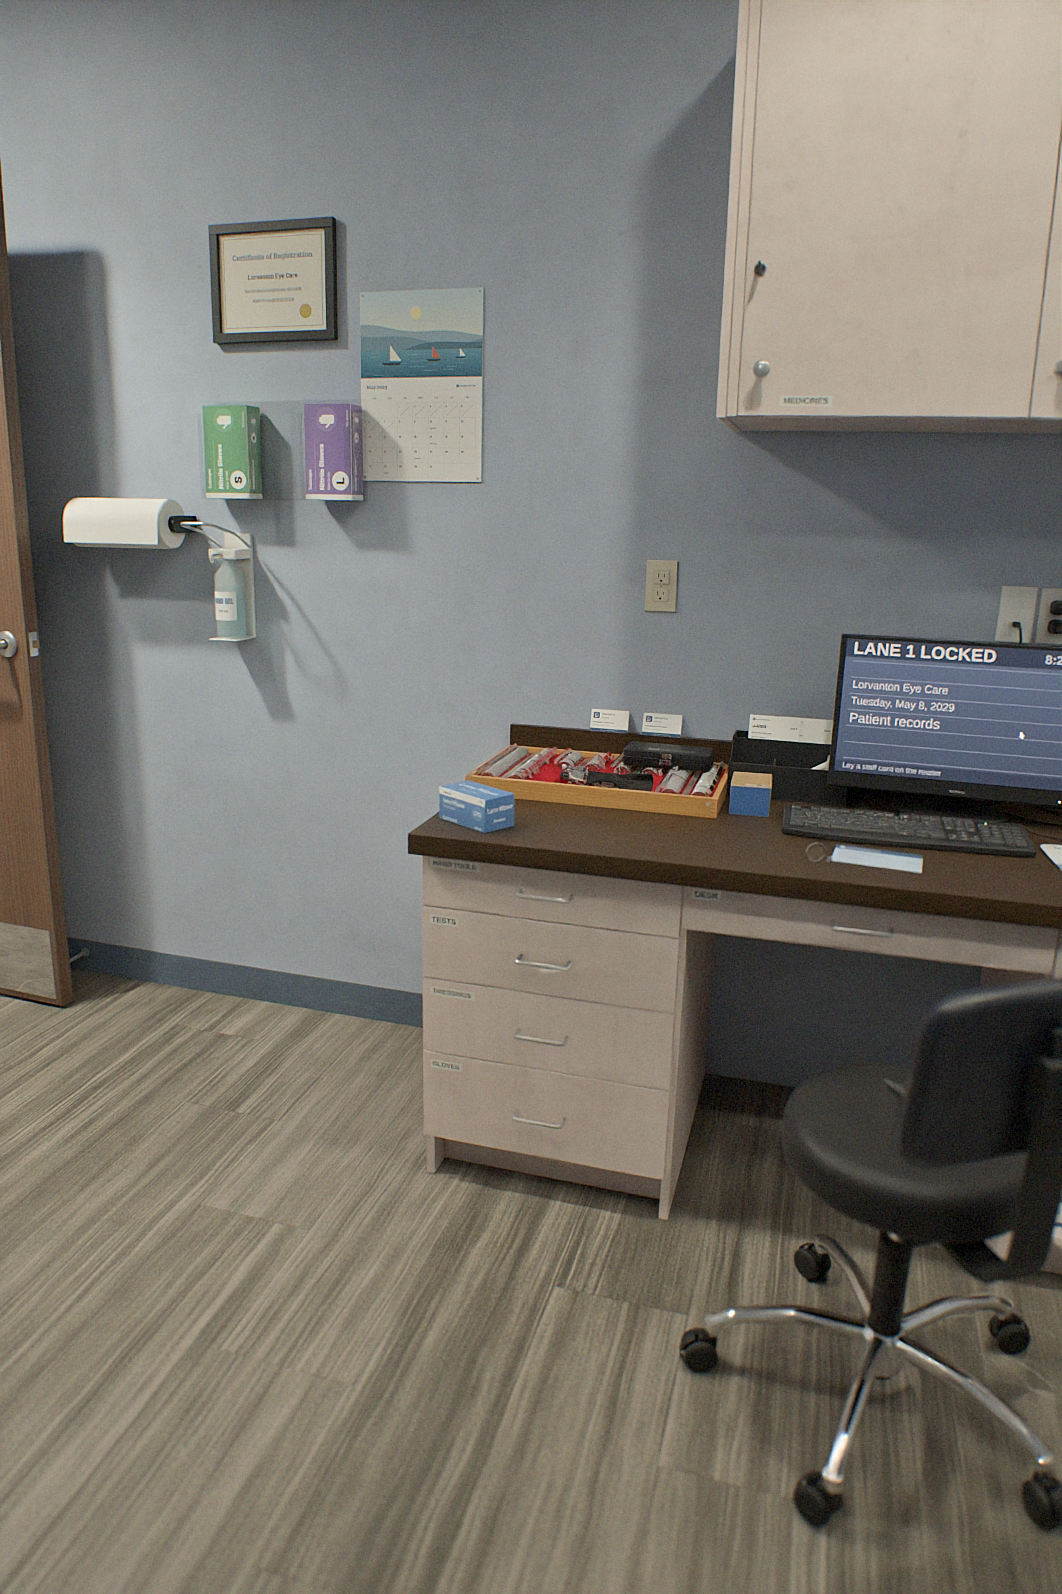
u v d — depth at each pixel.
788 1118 1.531
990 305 1.750
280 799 2.754
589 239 2.215
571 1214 2.055
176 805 2.852
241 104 2.354
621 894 1.890
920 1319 1.617
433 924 2.013
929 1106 1.196
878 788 2.108
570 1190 2.129
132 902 2.973
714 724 2.384
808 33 1.730
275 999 2.906
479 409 2.362
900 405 1.826
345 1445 1.524
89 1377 1.630
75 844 2.982
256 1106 2.402
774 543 2.255
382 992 2.801
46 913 2.770
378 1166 2.193
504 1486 1.464
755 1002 2.514
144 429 2.614
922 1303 1.831
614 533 2.347
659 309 2.209
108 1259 1.893
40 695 2.645
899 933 1.764
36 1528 1.376
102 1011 2.832
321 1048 2.670
